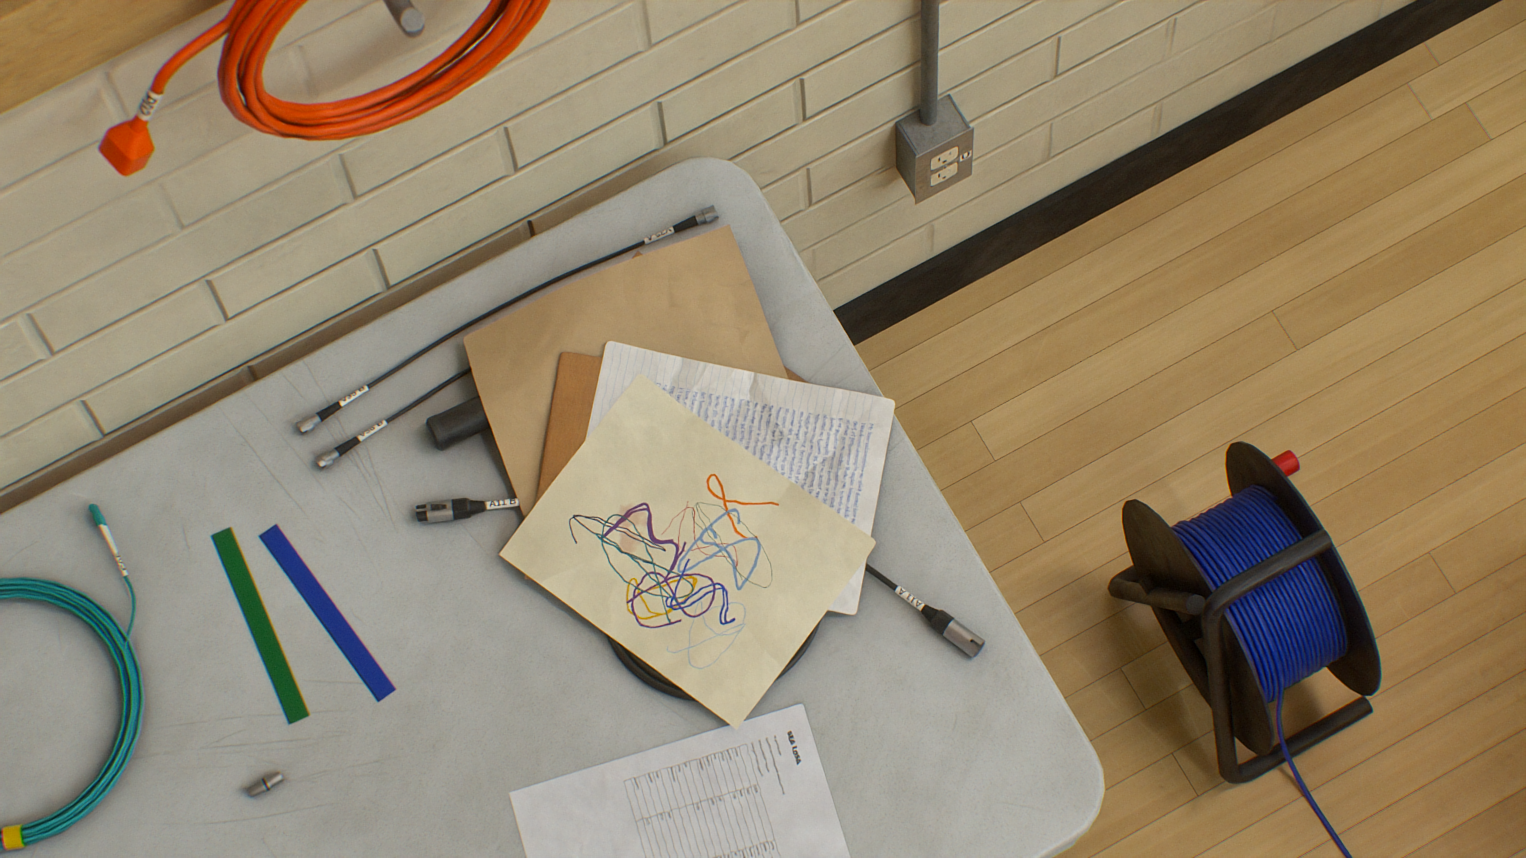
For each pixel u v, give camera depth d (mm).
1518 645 3782
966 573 3064
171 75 2551
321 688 3051
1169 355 3923
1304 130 4018
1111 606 3818
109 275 2911
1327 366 3910
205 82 2720
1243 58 3832
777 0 3114
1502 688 3765
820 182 3520
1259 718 3535
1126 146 3879
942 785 2995
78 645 3076
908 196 3674
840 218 3629
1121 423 3896
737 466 3088
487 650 3057
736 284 3137
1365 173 3995
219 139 2809
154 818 3015
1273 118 4012
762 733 3018
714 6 3060
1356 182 3991
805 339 3152
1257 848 3713
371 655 3059
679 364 3123
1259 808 3728
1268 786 3737
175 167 2811
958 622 3031
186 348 3103
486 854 2990
